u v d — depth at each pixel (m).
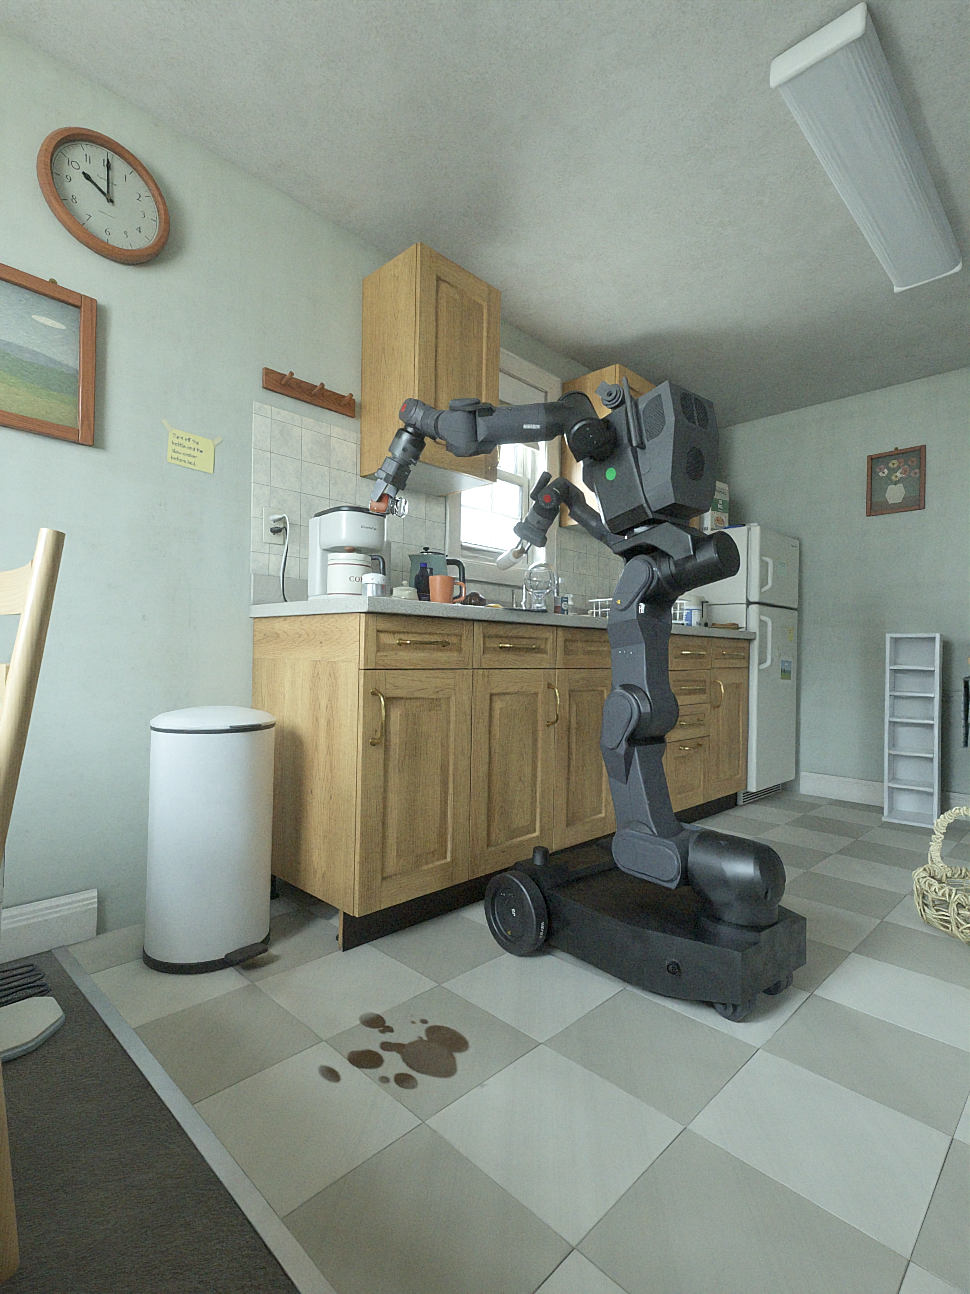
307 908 1.933
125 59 1.662
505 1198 0.932
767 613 3.378
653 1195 0.944
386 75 1.676
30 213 1.630
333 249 2.236
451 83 1.694
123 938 1.726
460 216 2.187
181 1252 0.848
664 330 2.912
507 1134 1.051
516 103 1.749
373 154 1.932
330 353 2.230
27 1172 0.974
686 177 2.001
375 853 1.650
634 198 2.091
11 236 1.603
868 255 2.374
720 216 2.171
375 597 1.600
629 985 1.525
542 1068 1.215
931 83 1.690
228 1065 1.211
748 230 2.239
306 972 1.554
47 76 1.658
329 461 2.221
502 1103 1.121
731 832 2.871
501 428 1.542
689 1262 0.846
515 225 2.227
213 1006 1.406
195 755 1.542
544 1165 0.991
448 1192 0.940
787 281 2.534
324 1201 0.923
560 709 2.193
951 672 3.272
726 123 1.805
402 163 1.963
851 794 3.560
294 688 1.850
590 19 1.526
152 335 1.826
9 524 1.599
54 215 1.665
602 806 2.391
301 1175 0.966
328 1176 0.965
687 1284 0.818
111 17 1.558
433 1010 1.401
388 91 1.722
